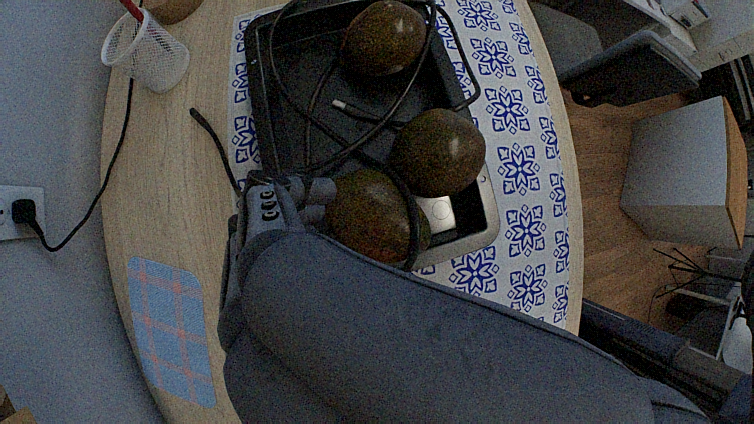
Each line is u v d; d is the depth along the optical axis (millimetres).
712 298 754
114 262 251
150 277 252
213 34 253
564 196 271
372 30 171
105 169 249
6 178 95
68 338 158
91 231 242
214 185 257
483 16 265
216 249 258
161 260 255
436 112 162
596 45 728
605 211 1217
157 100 252
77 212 217
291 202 57
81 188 227
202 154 256
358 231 172
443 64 206
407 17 165
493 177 267
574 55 719
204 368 255
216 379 259
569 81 673
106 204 249
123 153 250
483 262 268
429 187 175
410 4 205
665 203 849
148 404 255
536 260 270
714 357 596
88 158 240
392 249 170
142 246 253
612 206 1219
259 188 60
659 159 947
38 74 119
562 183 271
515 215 268
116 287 251
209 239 257
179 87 253
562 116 271
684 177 740
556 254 271
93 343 198
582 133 1205
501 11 266
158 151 253
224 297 52
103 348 214
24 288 109
